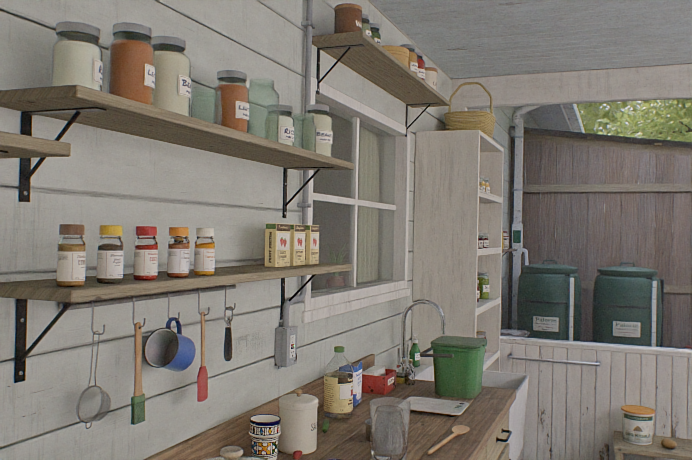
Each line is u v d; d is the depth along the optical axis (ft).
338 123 14.099
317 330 7.960
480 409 7.859
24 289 3.599
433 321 11.448
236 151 5.741
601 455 12.903
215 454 5.848
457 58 12.458
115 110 3.873
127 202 4.850
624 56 12.088
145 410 5.071
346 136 14.028
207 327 5.822
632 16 9.911
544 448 13.283
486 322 13.597
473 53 12.095
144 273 4.194
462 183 11.310
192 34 5.553
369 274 10.999
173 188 5.348
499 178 13.553
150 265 4.209
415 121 11.631
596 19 10.080
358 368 7.936
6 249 3.897
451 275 11.350
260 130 6.627
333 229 14.098
